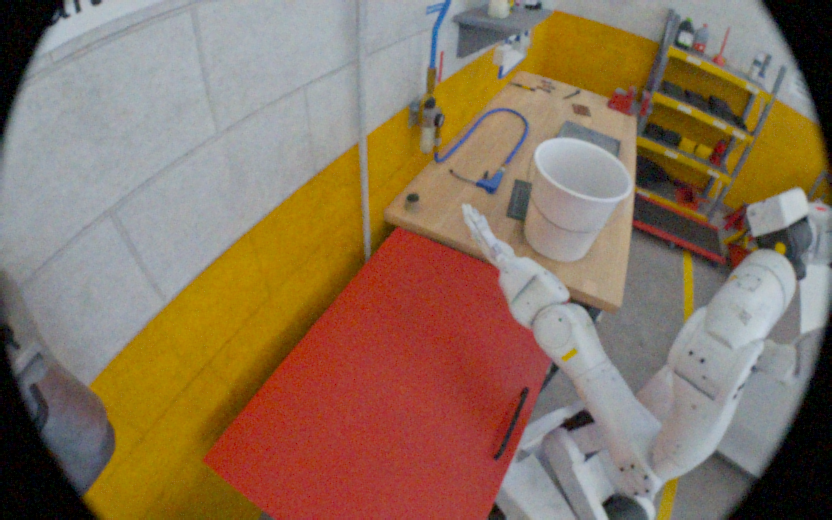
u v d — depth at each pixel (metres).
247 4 0.459
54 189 0.312
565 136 1.602
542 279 0.655
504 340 0.879
